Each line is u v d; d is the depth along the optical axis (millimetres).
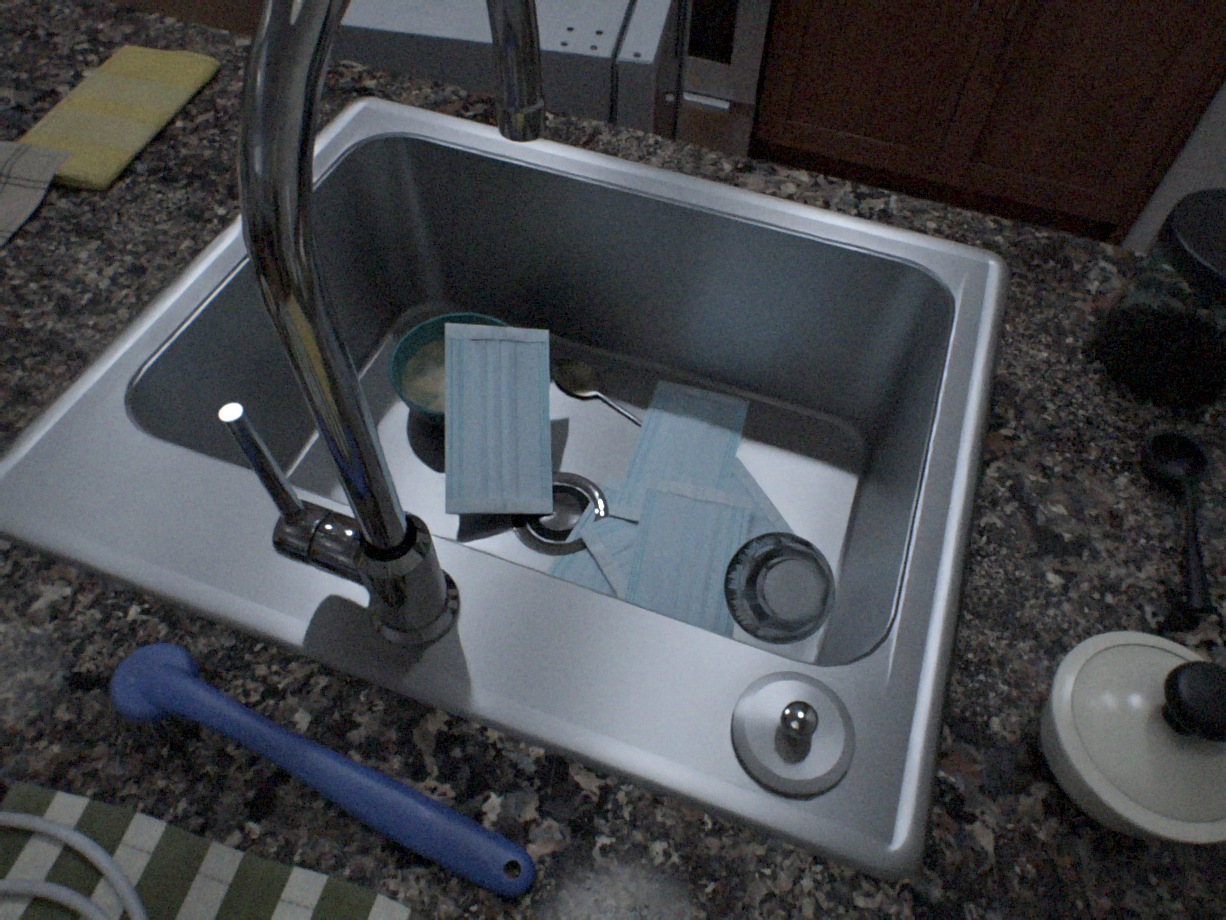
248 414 736
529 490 781
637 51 990
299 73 260
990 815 454
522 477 781
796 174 773
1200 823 394
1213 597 534
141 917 406
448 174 808
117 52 834
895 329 755
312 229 287
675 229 764
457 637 501
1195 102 1754
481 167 788
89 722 468
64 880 420
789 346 817
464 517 784
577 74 1005
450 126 795
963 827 450
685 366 885
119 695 440
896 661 500
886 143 2056
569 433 844
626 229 782
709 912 423
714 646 502
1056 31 1751
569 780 458
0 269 671
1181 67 1715
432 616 489
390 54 1026
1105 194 1965
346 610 508
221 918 412
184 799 446
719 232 750
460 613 510
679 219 754
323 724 471
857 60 1936
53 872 421
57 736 463
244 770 455
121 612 506
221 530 538
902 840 442
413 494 797
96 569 518
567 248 823
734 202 743
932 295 706
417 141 792
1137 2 1663
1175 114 1785
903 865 434
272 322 306
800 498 807
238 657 492
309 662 491
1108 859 443
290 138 265
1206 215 565
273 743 430
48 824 428
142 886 419
